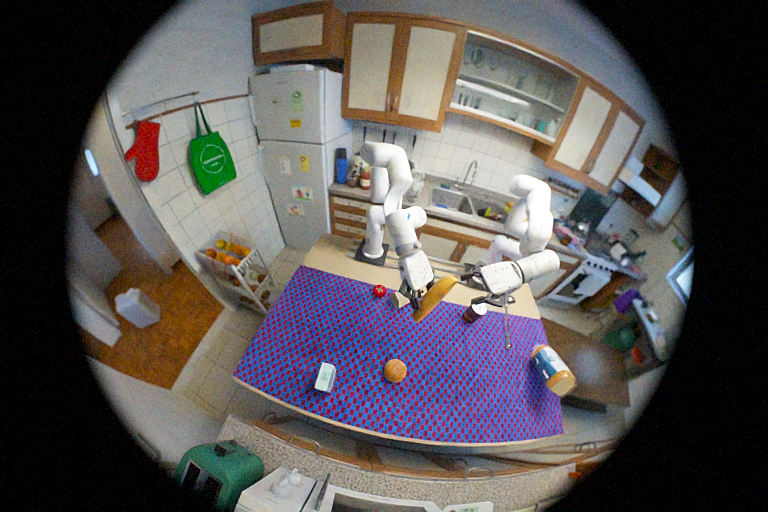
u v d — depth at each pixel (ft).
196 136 2.489
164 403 1.748
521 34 2.628
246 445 1.095
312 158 4.216
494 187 5.597
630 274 3.817
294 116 3.590
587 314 5.756
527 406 1.762
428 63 3.164
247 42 2.611
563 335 3.695
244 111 3.492
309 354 2.173
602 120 2.552
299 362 2.077
